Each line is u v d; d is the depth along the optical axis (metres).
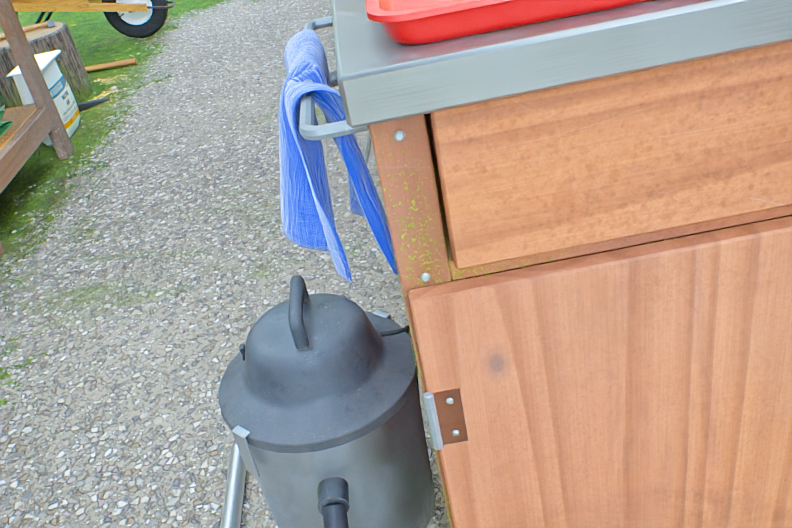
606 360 0.606
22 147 2.708
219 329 1.860
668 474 0.680
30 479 1.529
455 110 0.488
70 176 2.899
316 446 1.030
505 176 0.515
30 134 2.790
